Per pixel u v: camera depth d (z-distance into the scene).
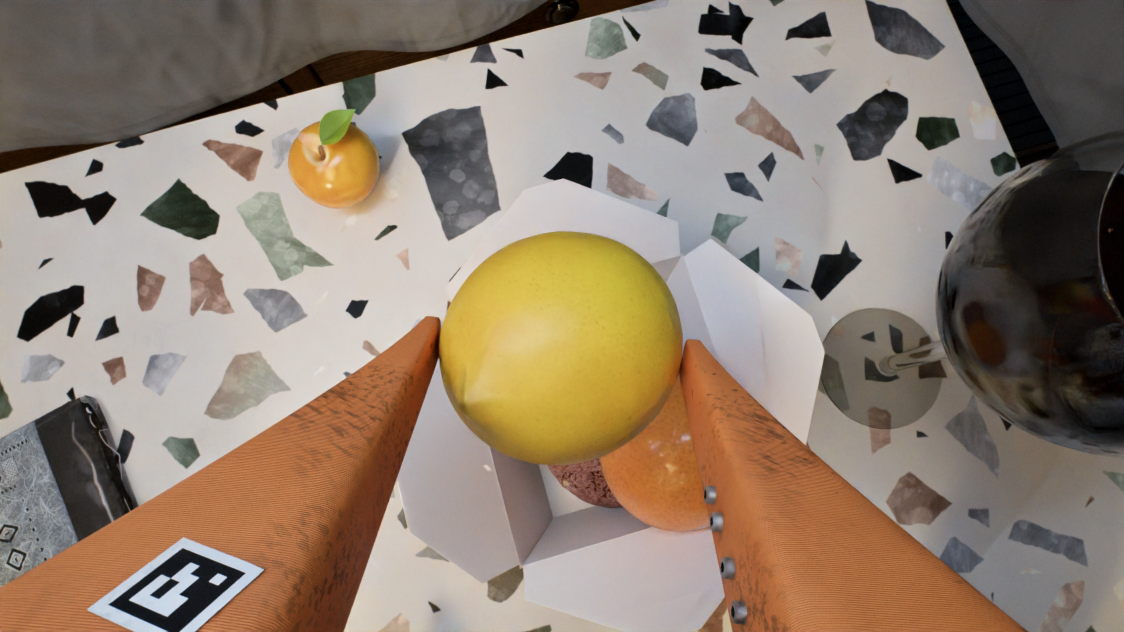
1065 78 0.380
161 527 0.085
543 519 0.349
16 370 0.390
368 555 0.108
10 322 0.396
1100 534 0.356
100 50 0.347
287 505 0.091
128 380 0.387
